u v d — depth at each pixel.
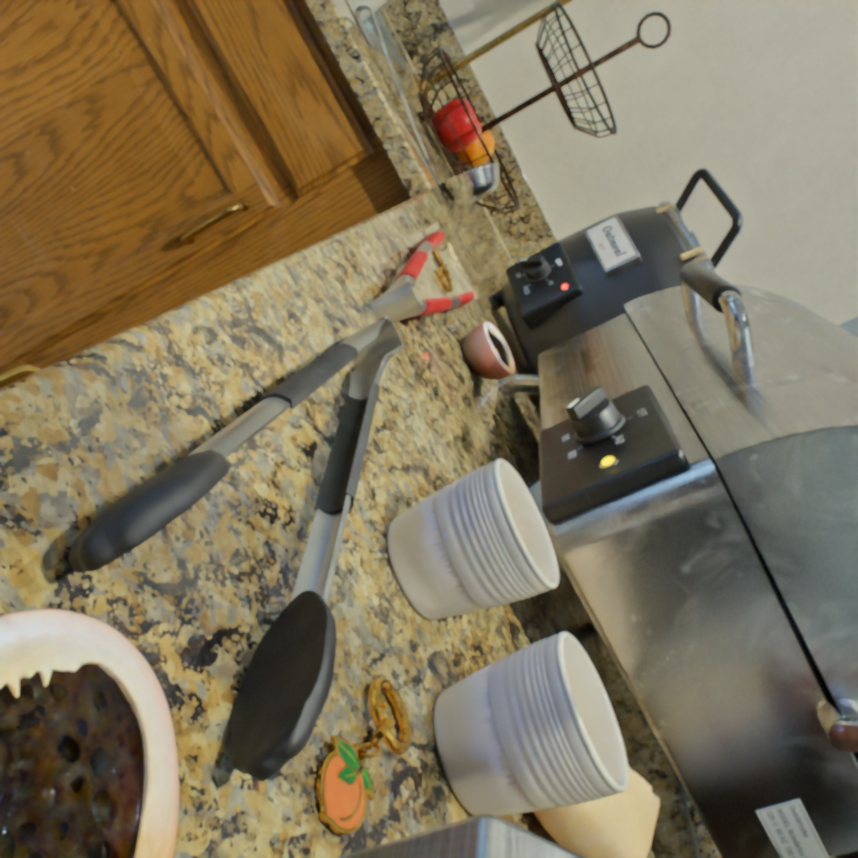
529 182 1.599
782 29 1.448
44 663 0.123
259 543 0.258
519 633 0.484
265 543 0.261
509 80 1.541
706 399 0.495
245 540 0.251
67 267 1.136
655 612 0.456
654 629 0.460
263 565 0.254
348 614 0.292
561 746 0.284
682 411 0.509
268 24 0.983
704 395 0.502
